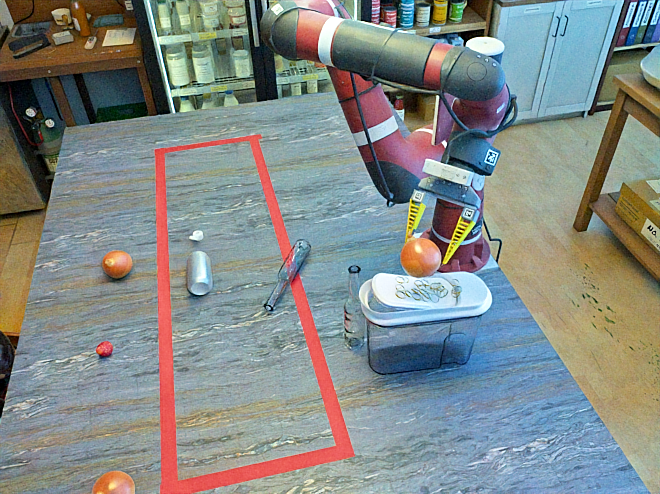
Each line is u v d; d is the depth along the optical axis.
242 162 2.050
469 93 0.988
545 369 1.356
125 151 2.125
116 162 2.071
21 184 3.082
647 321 2.582
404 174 1.324
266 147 2.121
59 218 1.834
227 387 1.341
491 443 1.219
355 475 1.174
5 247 3.075
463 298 1.224
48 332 1.480
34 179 3.134
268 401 1.309
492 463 1.186
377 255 1.667
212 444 1.233
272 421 1.271
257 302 1.540
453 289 1.237
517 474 1.167
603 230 3.055
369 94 1.271
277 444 1.229
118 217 1.831
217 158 2.074
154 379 1.363
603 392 2.313
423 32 3.301
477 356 1.389
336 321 1.483
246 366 1.384
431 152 1.366
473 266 1.583
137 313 1.521
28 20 3.119
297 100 2.389
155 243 1.731
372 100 1.274
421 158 1.347
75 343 1.451
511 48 3.446
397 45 1.007
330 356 1.400
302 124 2.240
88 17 3.144
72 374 1.380
